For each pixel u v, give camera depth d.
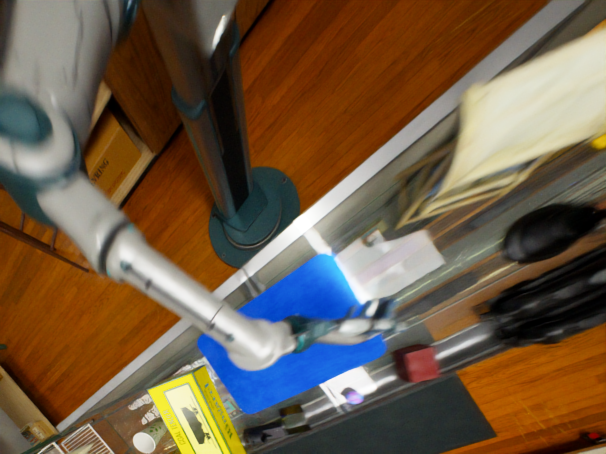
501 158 0.278
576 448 1.163
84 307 1.772
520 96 0.242
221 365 0.604
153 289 0.241
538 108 0.241
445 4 0.850
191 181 1.281
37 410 2.078
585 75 0.227
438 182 0.342
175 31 0.431
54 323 1.914
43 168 0.194
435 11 0.862
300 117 1.065
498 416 1.216
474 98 0.249
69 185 0.212
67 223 0.220
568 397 1.108
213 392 0.601
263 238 1.157
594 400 1.084
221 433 0.548
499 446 1.259
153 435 0.642
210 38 0.328
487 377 1.175
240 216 1.136
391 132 0.996
